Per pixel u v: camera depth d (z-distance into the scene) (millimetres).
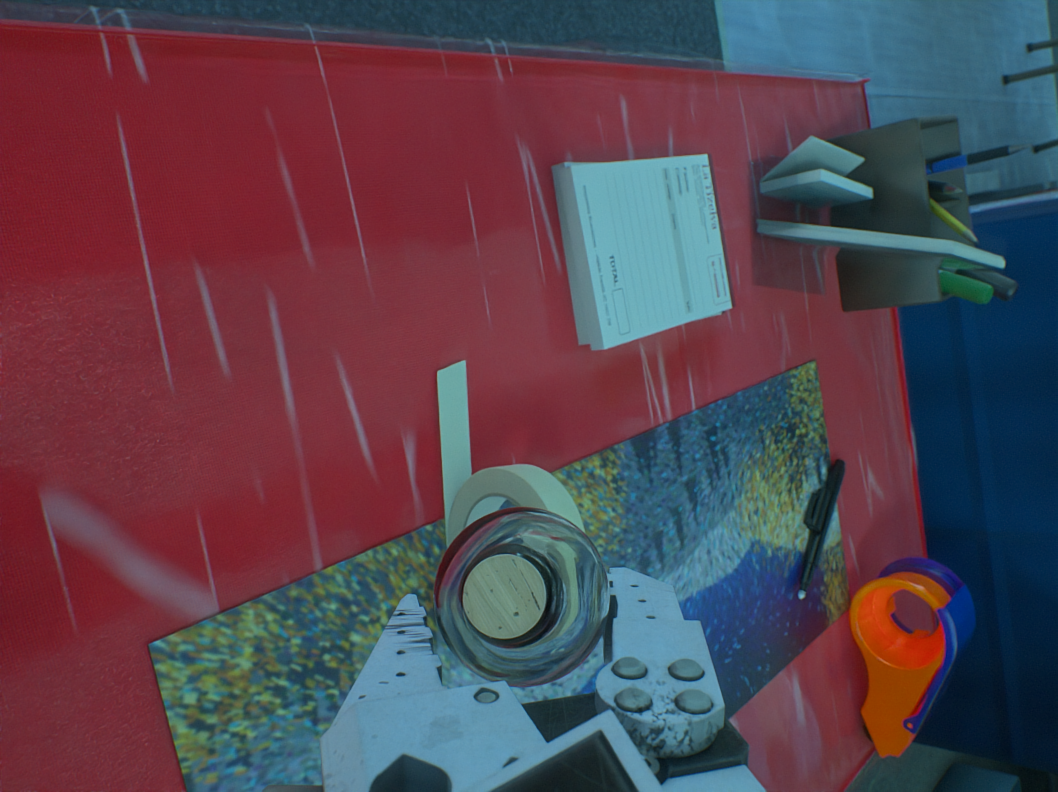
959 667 977
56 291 322
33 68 319
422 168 448
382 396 425
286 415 388
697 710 144
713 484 624
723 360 643
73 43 330
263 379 380
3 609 306
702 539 611
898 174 723
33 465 314
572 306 526
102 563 330
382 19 1342
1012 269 847
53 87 324
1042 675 918
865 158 738
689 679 153
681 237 574
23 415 313
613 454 545
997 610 935
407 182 441
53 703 316
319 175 404
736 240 663
